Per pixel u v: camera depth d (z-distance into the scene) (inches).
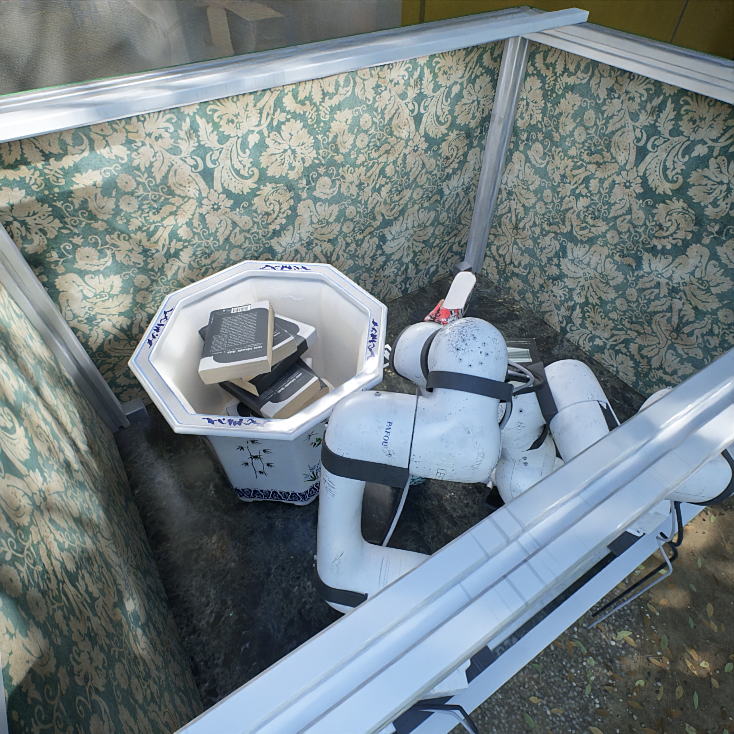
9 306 27.16
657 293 37.53
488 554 8.50
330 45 29.78
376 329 30.50
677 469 9.62
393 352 25.78
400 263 48.60
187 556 33.14
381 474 17.67
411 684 7.17
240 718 6.89
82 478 25.24
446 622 7.74
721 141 29.73
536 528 9.16
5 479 16.28
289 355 32.88
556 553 8.49
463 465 16.97
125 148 28.28
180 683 25.09
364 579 20.13
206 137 30.39
